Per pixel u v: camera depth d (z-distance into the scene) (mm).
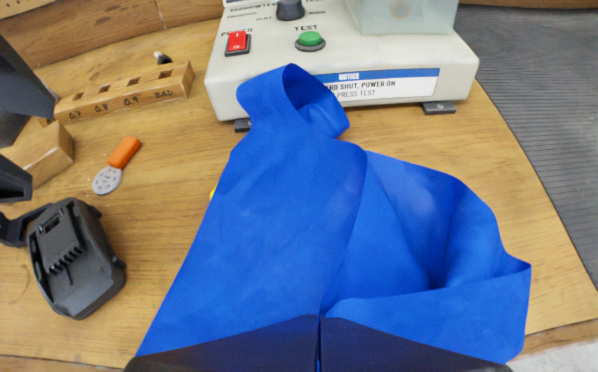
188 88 398
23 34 495
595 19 473
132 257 267
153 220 289
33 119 438
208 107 380
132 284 251
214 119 364
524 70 378
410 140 315
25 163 312
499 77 371
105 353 214
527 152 291
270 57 308
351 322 90
